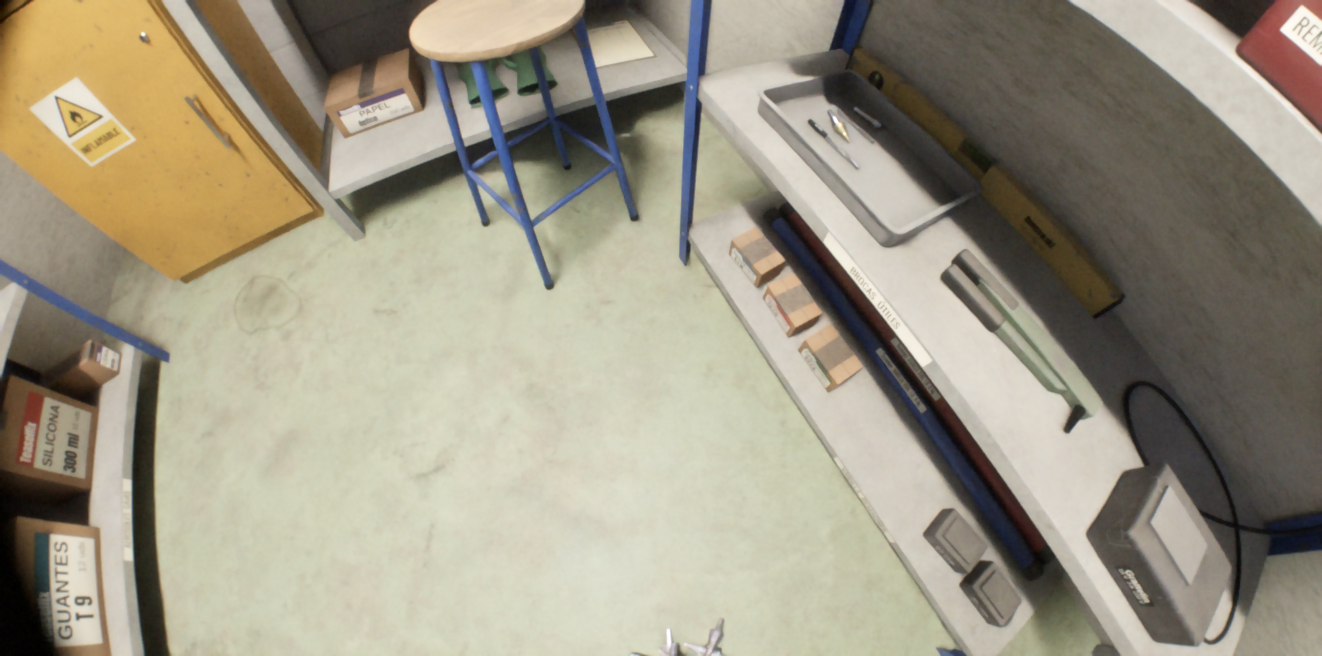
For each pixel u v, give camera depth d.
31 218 0.499
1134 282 0.477
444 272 1.016
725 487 0.832
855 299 0.917
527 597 0.667
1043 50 0.472
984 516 0.710
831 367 0.791
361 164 0.933
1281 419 0.318
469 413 0.841
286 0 0.806
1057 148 0.516
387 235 1.053
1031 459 0.380
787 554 0.770
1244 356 0.355
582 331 0.981
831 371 0.786
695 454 0.863
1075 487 0.365
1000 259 0.525
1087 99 0.449
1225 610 0.279
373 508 0.696
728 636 0.674
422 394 0.844
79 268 0.660
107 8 0.352
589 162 1.278
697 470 0.845
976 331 0.459
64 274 0.600
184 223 0.744
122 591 0.364
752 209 1.059
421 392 0.846
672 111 1.454
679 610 0.693
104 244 0.776
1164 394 0.433
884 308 0.479
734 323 1.039
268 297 0.894
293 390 0.785
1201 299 0.395
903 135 0.627
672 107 1.467
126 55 0.430
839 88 0.680
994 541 0.683
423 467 0.763
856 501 0.839
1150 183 0.415
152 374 0.701
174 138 0.608
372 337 0.893
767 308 0.913
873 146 0.609
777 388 0.962
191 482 0.607
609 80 1.201
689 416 0.905
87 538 0.364
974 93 0.598
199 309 0.830
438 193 1.153
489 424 0.836
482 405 0.855
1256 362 0.342
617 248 1.118
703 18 0.581
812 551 0.776
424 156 0.982
